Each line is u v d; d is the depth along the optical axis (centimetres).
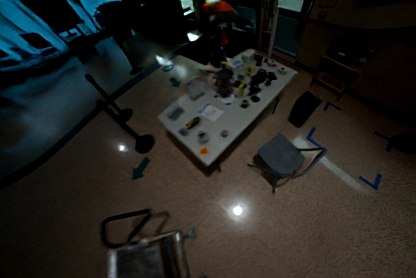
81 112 281.2
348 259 114.3
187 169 187.4
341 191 146.3
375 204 132.3
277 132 196.6
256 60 164.4
